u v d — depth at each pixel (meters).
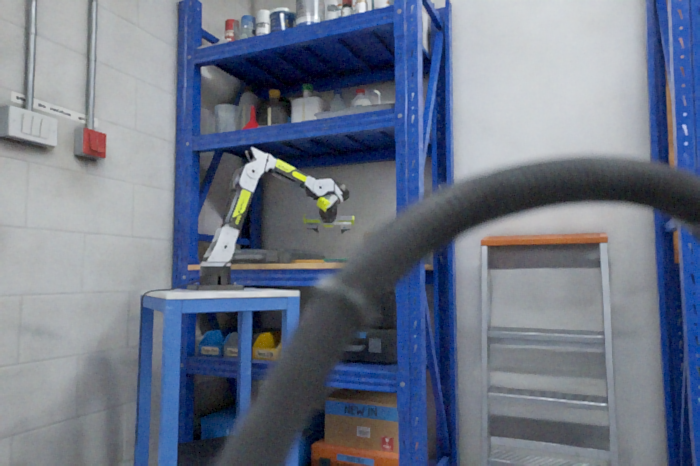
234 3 2.587
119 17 1.942
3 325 1.525
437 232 0.286
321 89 2.447
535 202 0.307
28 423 1.583
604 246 1.862
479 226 0.300
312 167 2.447
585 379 1.955
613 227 1.954
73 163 1.745
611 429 1.738
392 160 2.301
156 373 2.041
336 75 2.384
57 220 1.686
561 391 1.985
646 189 0.326
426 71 2.236
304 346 0.254
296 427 0.246
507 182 0.300
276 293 1.502
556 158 0.317
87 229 1.784
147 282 2.014
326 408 1.993
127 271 1.930
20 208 1.580
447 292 2.159
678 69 1.364
